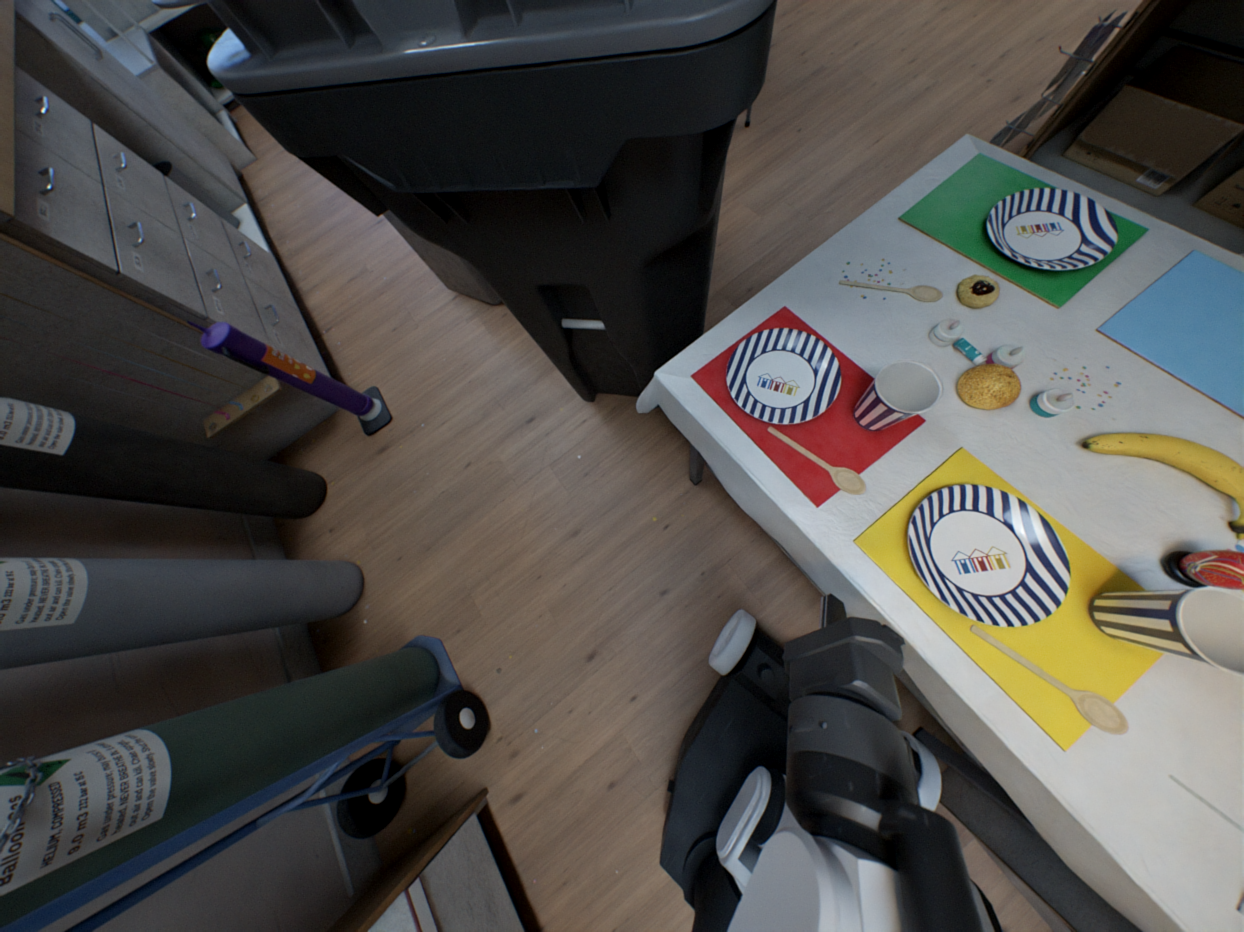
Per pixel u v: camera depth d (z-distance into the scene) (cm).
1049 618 39.7
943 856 17.9
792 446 50.0
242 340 110.0
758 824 70.0
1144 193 119.9
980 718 39.2
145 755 57.1
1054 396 45.4
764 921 18.8
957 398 49.2
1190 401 44.7
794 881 18.8
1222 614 32.8
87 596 72.5
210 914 76.7
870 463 47.9
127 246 106.5
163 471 103.1
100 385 109.2
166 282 110.2
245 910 80.8
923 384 43.2
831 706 26.1
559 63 37.1
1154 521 41.4
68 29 165.6
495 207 60.0
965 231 56.9
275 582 105.7
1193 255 50.1
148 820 54.6
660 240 61.0
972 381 47.0
